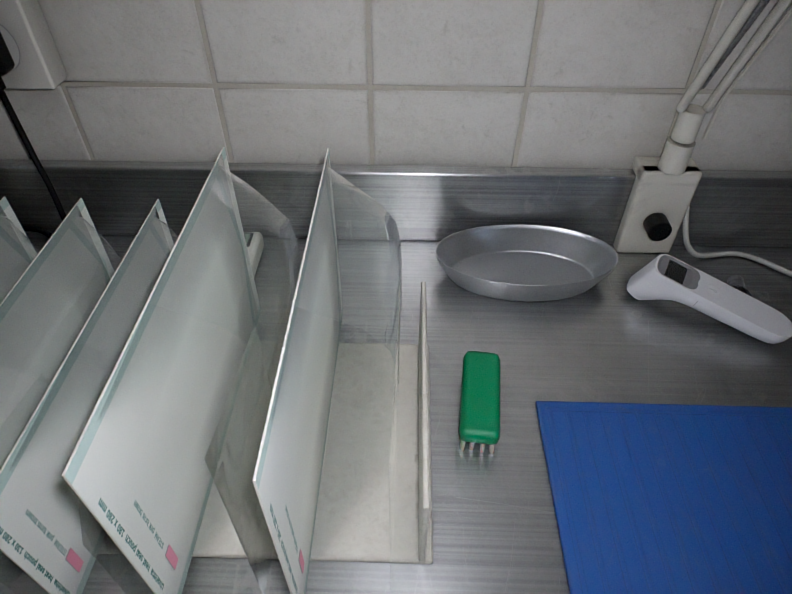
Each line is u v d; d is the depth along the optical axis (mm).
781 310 577
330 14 514
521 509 427
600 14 507
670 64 534
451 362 529
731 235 640
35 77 532
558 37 521
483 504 430
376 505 423
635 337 551
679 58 530
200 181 614
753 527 413
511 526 418
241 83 562
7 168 611
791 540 406
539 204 620
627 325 563
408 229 649
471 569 396
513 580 390
